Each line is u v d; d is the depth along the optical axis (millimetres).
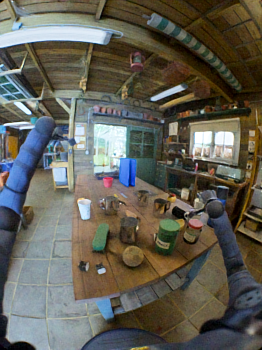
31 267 751
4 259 115
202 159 2456
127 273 335
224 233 314
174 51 912
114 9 425
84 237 508
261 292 61
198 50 724
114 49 1120
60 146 3274
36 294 492
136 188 1320
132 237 483
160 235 424
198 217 621
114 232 574
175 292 714
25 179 244
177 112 3185
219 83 1340
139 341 223
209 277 801
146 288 632
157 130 3741
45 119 267
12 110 2599
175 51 917
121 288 272
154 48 844
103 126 4308
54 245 1180
